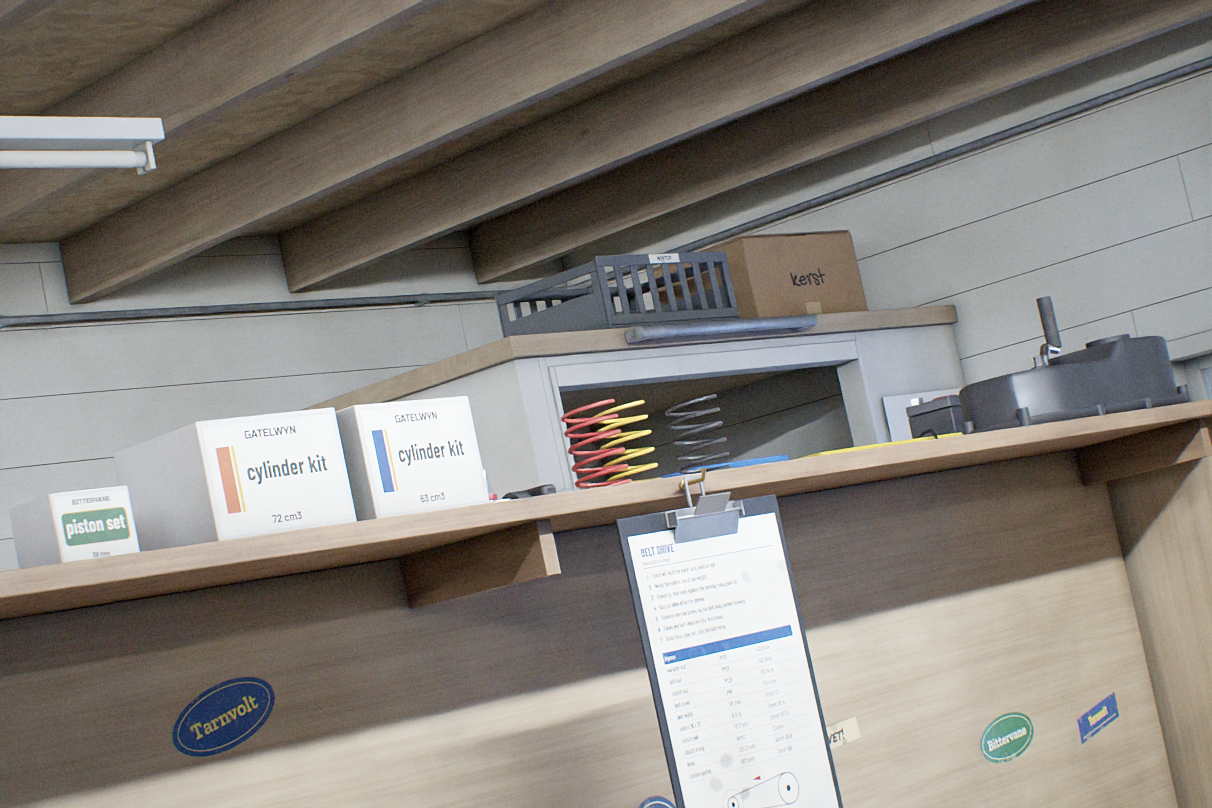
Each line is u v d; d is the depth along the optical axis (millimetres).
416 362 5734
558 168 4878
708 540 2212
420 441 2045
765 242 5117
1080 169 5103
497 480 4391
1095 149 5074
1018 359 5246
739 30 4495
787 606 2272
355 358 5597
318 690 2134
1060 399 2805
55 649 1947
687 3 3814
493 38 4120
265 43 3594
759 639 2232
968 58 4899
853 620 2703
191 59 3721
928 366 5259
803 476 2360
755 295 5059
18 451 4875
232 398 5308
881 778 2676
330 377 5528
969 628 2859
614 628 2423
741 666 2205
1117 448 3070
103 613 1989
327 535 1910
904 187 5425
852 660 2685
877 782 2669
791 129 5229
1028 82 4849
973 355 5330
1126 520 3149
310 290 5544
